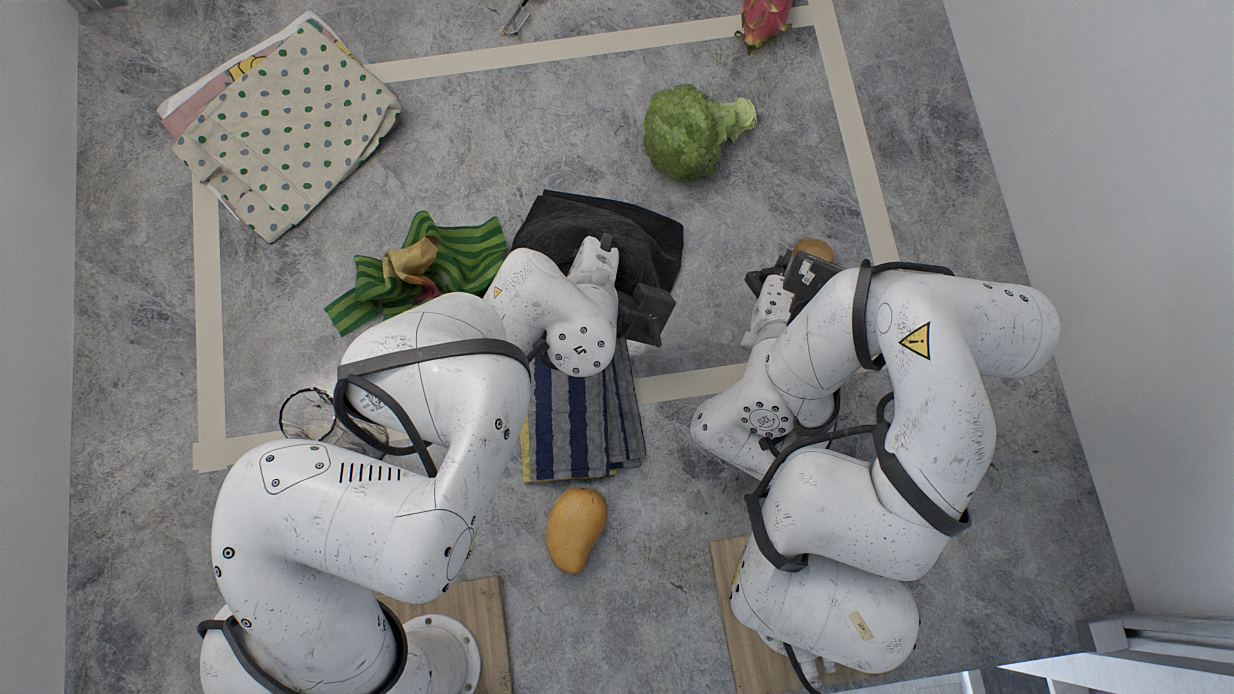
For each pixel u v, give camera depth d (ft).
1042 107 3.667
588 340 2.888
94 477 3.793
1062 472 3.732
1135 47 3.050
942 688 5.737
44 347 3.755
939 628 3.561
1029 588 3.600
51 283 3.876
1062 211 3.636
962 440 2.254
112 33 4.435
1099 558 3.630
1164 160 2.990
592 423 3.722
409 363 2.024
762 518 2.570
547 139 4.226
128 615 3.628
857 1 4.419
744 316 3.954
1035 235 3.871
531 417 3.719
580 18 4.418
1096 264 3.459
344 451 1.986
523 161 4.195
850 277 2.690
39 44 4.080
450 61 4.358
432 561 1.830
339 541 1.847
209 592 3.648
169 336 3.971
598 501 3.556
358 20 4.435
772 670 3.476
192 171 4.193
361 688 2.233
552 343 2.907
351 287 4.024
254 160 4.137
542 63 4.347
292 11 4.456
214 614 3.623
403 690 2.539
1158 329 3.153
